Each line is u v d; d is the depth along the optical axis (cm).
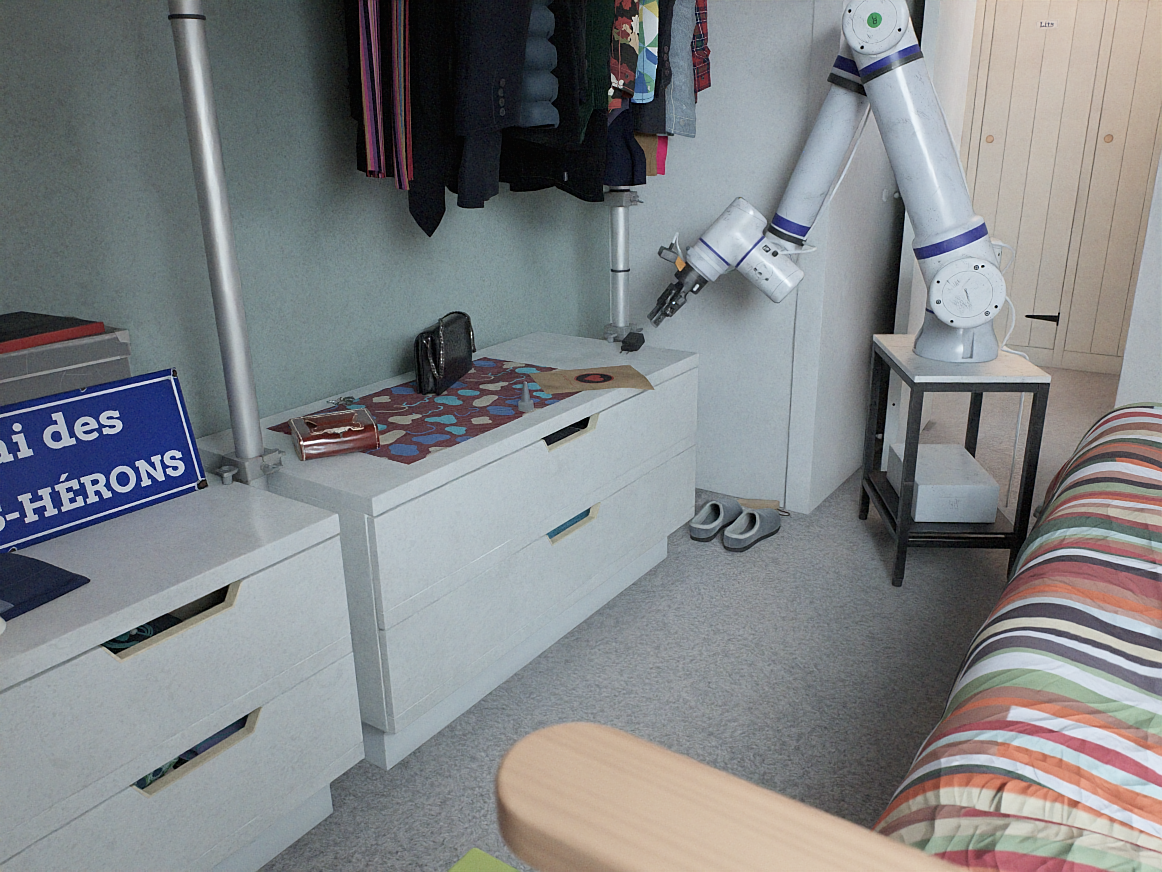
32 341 130.1
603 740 34.8
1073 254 407.6
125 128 158.7
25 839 108.5
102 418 138.3
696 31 218.3
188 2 130.9
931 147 199.0
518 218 249.9
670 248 225.5
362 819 158.3
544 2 170.3
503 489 173.6
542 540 187.4
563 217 266.6
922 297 300.0
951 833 75.2
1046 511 165.5
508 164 211.8
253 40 175.8
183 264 171.9
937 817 79.2
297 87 185.6
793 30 239.0
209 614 124.9
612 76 192.8
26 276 149.7
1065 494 162.0
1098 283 405.3
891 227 293.4
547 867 31.1
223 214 141.0
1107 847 68.9
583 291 281.5
